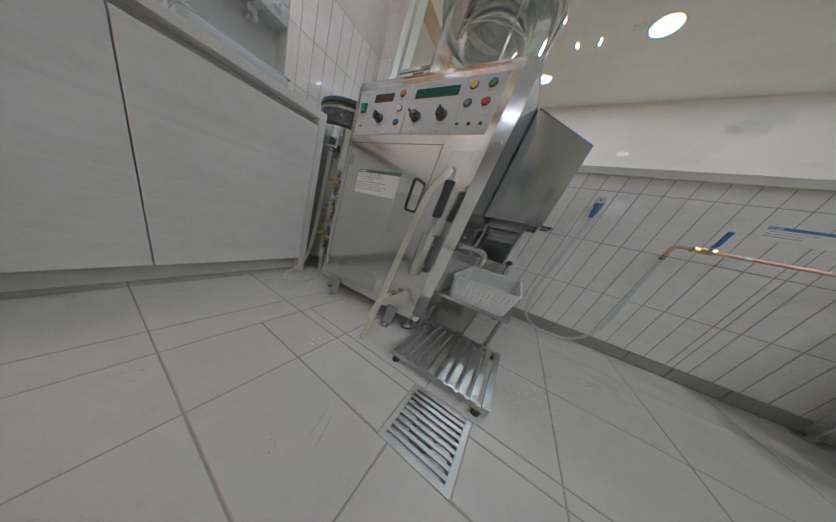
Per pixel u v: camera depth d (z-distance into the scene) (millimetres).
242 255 746
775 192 610
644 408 586
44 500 208
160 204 526
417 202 566
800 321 622
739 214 650
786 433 633
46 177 393
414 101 521
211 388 354
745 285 665
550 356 751
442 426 388
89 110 394
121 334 415
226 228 665
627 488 357
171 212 549
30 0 316
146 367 362
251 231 729
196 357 405
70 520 201
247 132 589
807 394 636
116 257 512
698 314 729
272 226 779
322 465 288
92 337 394
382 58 1236
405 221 597
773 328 650
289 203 786
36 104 355
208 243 647
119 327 430
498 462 348
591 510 313
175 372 366
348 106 833
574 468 369
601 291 863
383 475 294
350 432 339
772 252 629
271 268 925
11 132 351
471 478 316
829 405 619
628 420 523
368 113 603
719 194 664
